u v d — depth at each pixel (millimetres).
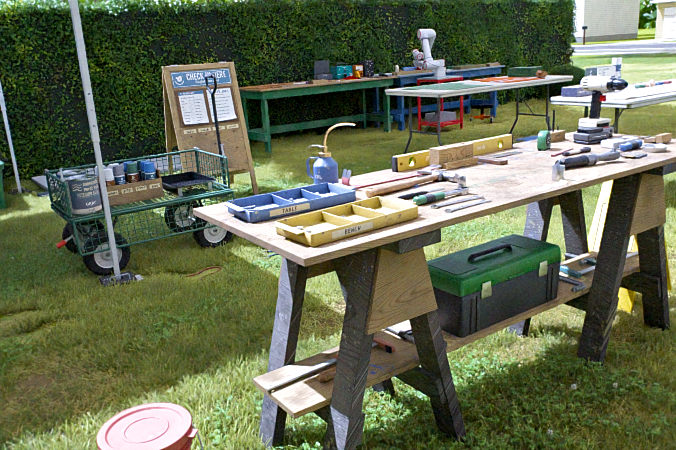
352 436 1662
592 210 4230
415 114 9374
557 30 10836
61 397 2323
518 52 10279
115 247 3405
